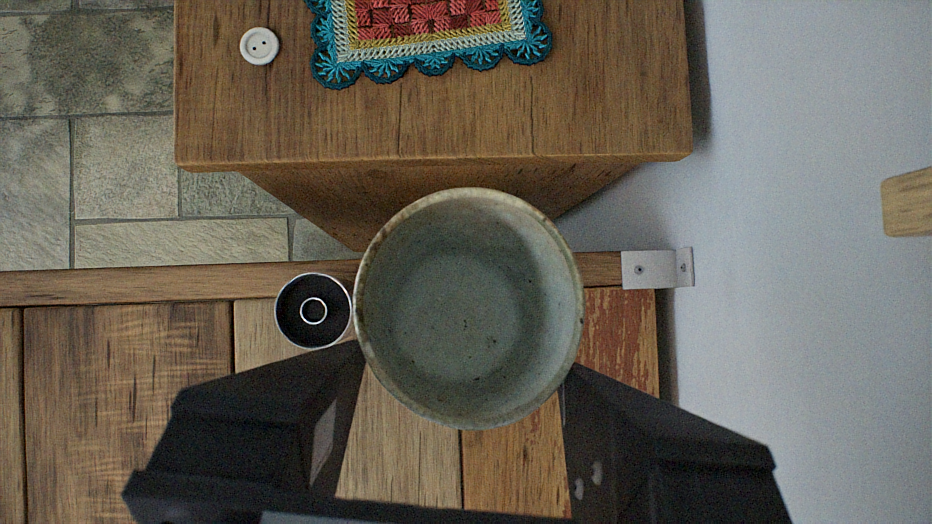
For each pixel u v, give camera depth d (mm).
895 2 240
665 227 493
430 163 394
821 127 292
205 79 374
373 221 766
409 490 448
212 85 374
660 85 392
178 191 1196
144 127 1196
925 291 232
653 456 112
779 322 335
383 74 381
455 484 451
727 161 387
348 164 388
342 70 376
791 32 312
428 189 561
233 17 377
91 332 440
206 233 1194
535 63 384
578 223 772
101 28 1201
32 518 430
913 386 239
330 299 347
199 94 374
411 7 382
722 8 384
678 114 392
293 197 575
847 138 274
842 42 273
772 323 342
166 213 1191
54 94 1189
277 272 450
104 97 1195
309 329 345
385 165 395
